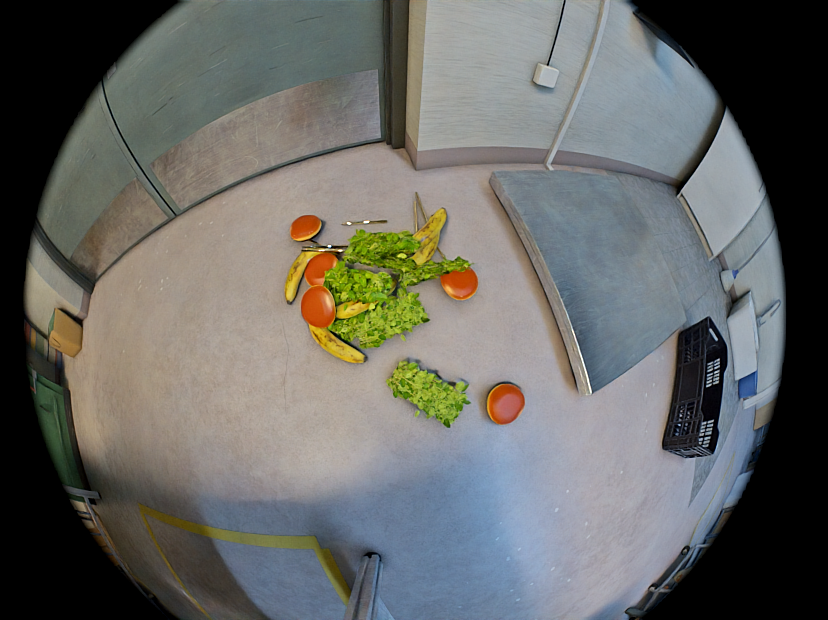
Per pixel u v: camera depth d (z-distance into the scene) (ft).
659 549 1.070
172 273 2.435
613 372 1.881
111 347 2.068
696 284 2.604
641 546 1.273
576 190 2.555
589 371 1.889
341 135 2.752
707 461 1.489
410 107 2.299
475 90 1.907
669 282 2.228
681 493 1.444
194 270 2.443
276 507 1.735
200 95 1.391
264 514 1.695
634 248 2.341
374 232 2.574
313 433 1.985
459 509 1.794
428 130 2.343
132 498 1.347
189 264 2.470
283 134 2.439
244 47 1.145
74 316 1.834
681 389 1.866
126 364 2.023
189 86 1.185
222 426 1.942
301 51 1.505
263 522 1.663
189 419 1.925
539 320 2.321
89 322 2.151
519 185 2.497
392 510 1.792
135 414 1.834
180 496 1.601
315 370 2.152
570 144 2.685
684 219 3.171
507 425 2.028
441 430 2.020
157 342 2.154
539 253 2.237
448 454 1.956
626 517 1.560
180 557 1.196
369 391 2.111
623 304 2.095
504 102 2.062
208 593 1.012
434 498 1.831
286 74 1.712
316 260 2.277
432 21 1.126
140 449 1.691
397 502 1.817
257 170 2.764
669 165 2.868
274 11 0.866
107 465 1.390
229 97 1.641
